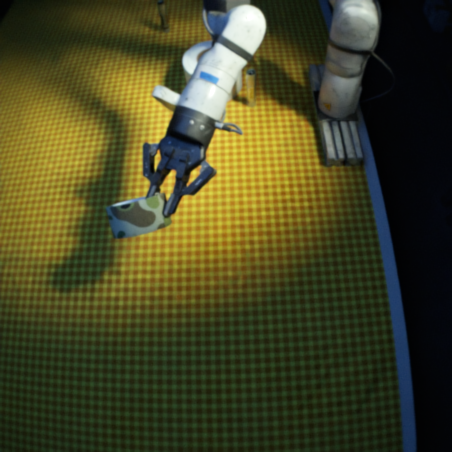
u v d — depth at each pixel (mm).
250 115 1024
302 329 796
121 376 770
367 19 666
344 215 895
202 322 811
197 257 870
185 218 910
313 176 940
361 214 894
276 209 909
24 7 1362
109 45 1184
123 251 883
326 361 766
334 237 875
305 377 756
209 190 937
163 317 819
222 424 725
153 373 771
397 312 801
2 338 807
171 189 943
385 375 746
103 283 854
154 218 619
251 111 1030
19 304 840
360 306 809
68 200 946
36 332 812
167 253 877
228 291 836
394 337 780
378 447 687
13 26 1306
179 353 787
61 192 957
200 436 716
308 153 968
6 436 712
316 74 1026
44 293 849
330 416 721
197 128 597
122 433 721
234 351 784
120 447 709
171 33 1186
